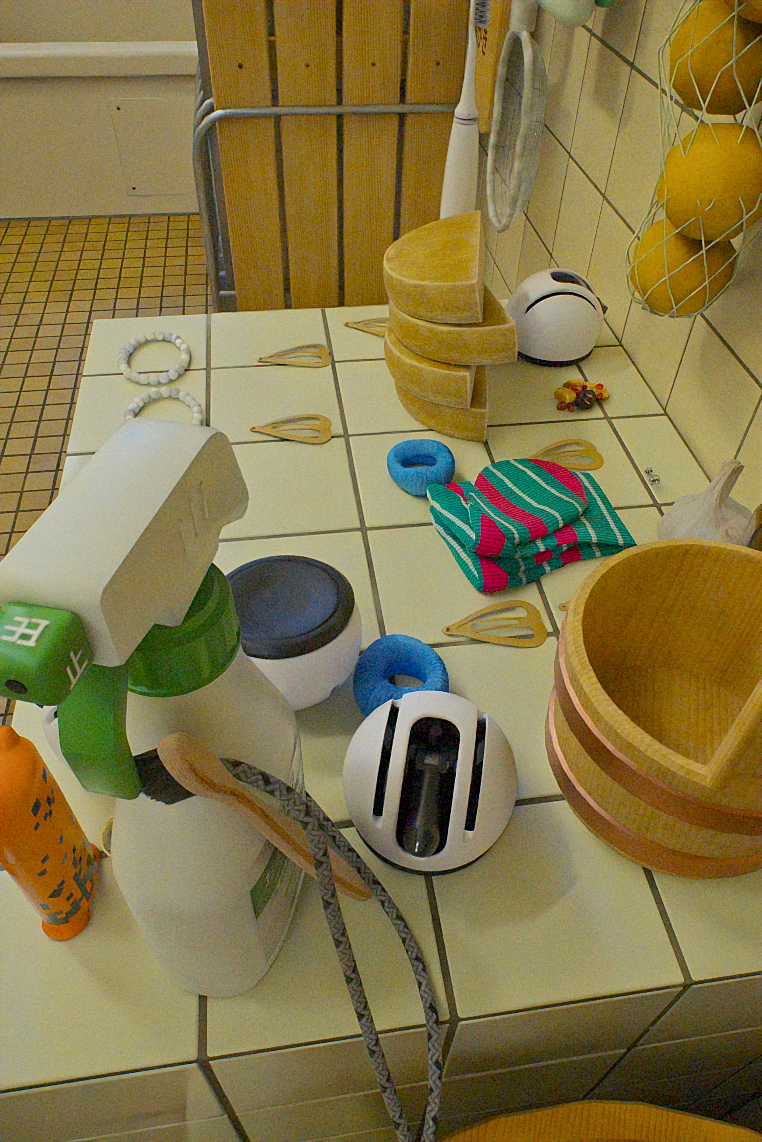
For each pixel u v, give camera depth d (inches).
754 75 16.72
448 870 14.22
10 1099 12.13
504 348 20.91
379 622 18.40
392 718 15.60
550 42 31.28
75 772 7.72
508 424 23.80
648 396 24.92
